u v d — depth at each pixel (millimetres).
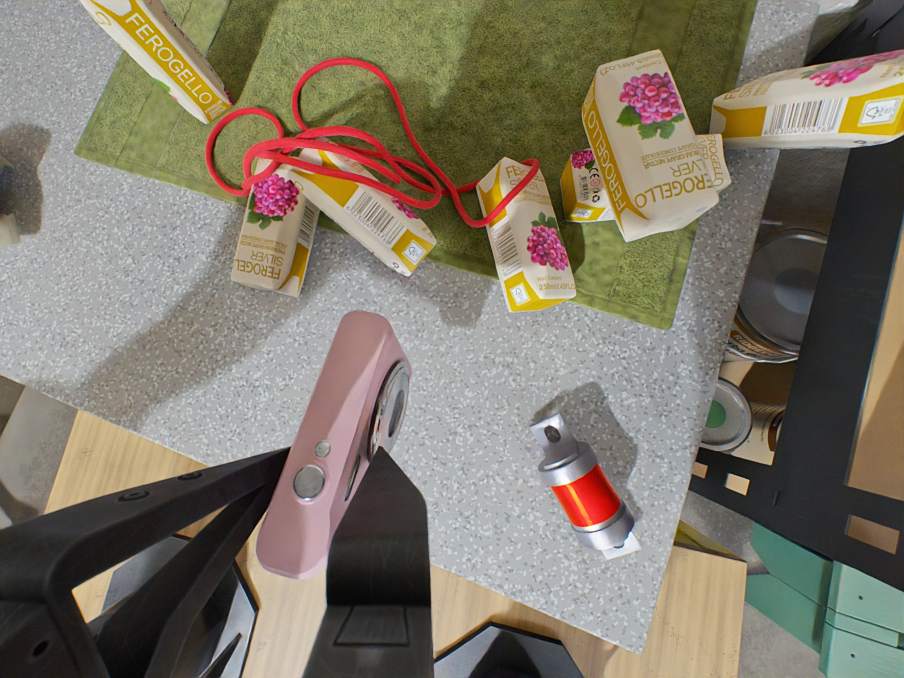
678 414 243
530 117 279
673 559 392
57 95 326
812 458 185
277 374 270
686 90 271
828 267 214
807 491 180
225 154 297
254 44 311
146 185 304
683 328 251
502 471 247
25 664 57
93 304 292
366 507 77
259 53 309
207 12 320
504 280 229
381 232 224
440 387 259
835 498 166
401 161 278
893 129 178
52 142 319
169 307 286
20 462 1195
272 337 275
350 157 211
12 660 55
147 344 283
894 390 171
